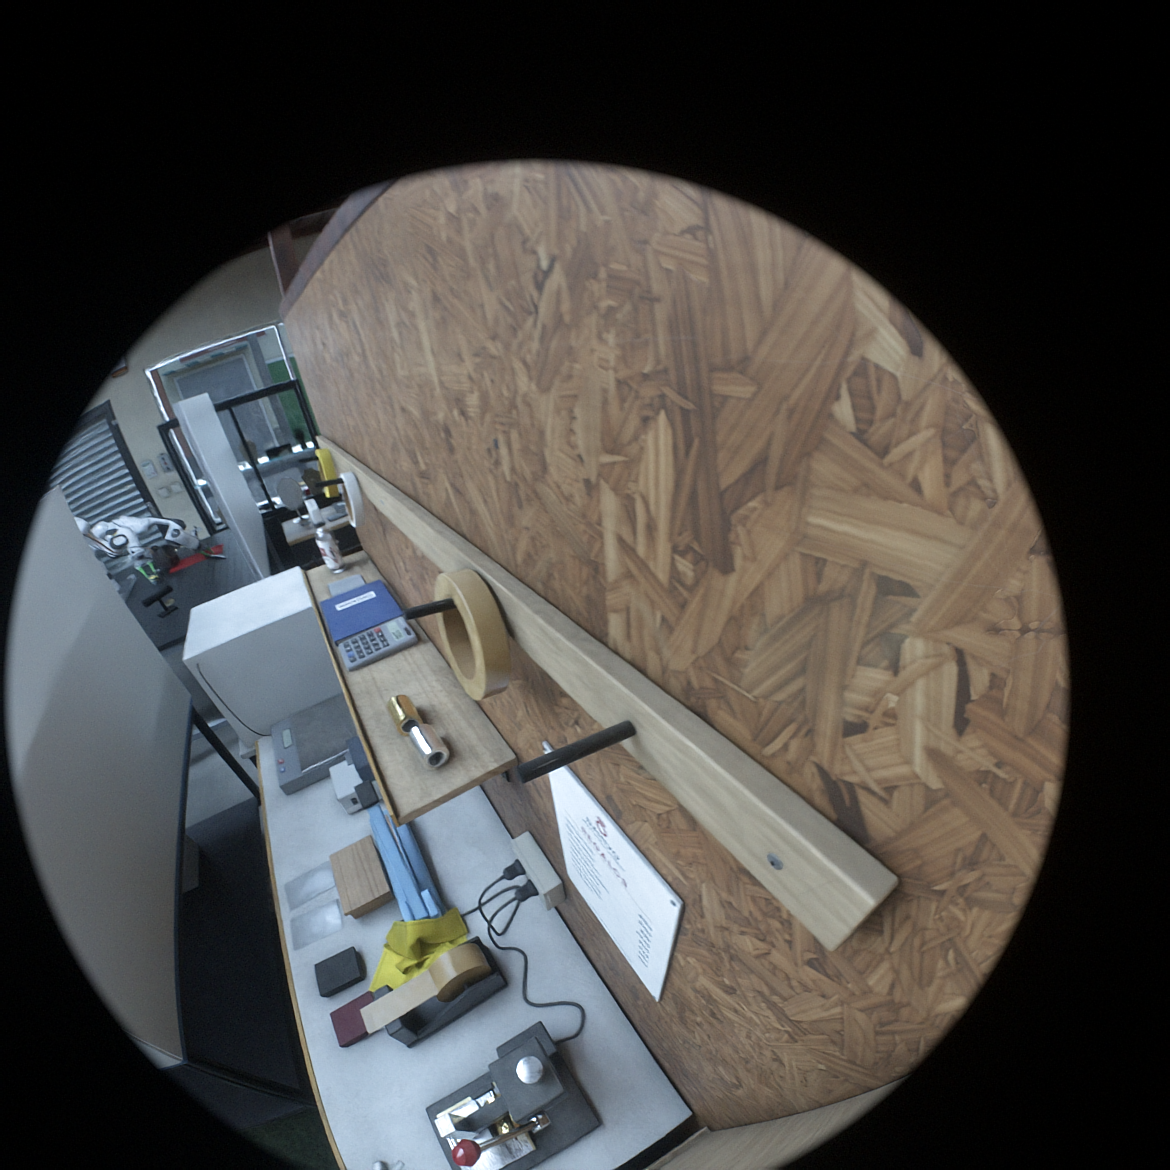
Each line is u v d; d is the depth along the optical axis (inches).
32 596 36.14
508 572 14.60
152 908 38.23
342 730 55.34
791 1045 11.11
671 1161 22.25
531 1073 20.51
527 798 28.97
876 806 6.06
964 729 4.54
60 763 33.73
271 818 49.44
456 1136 20.75
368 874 40.45
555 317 7.48
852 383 4.09
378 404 20.32
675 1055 23.87
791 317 4.26
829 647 5.78
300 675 60.07
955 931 5.42
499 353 9.58
